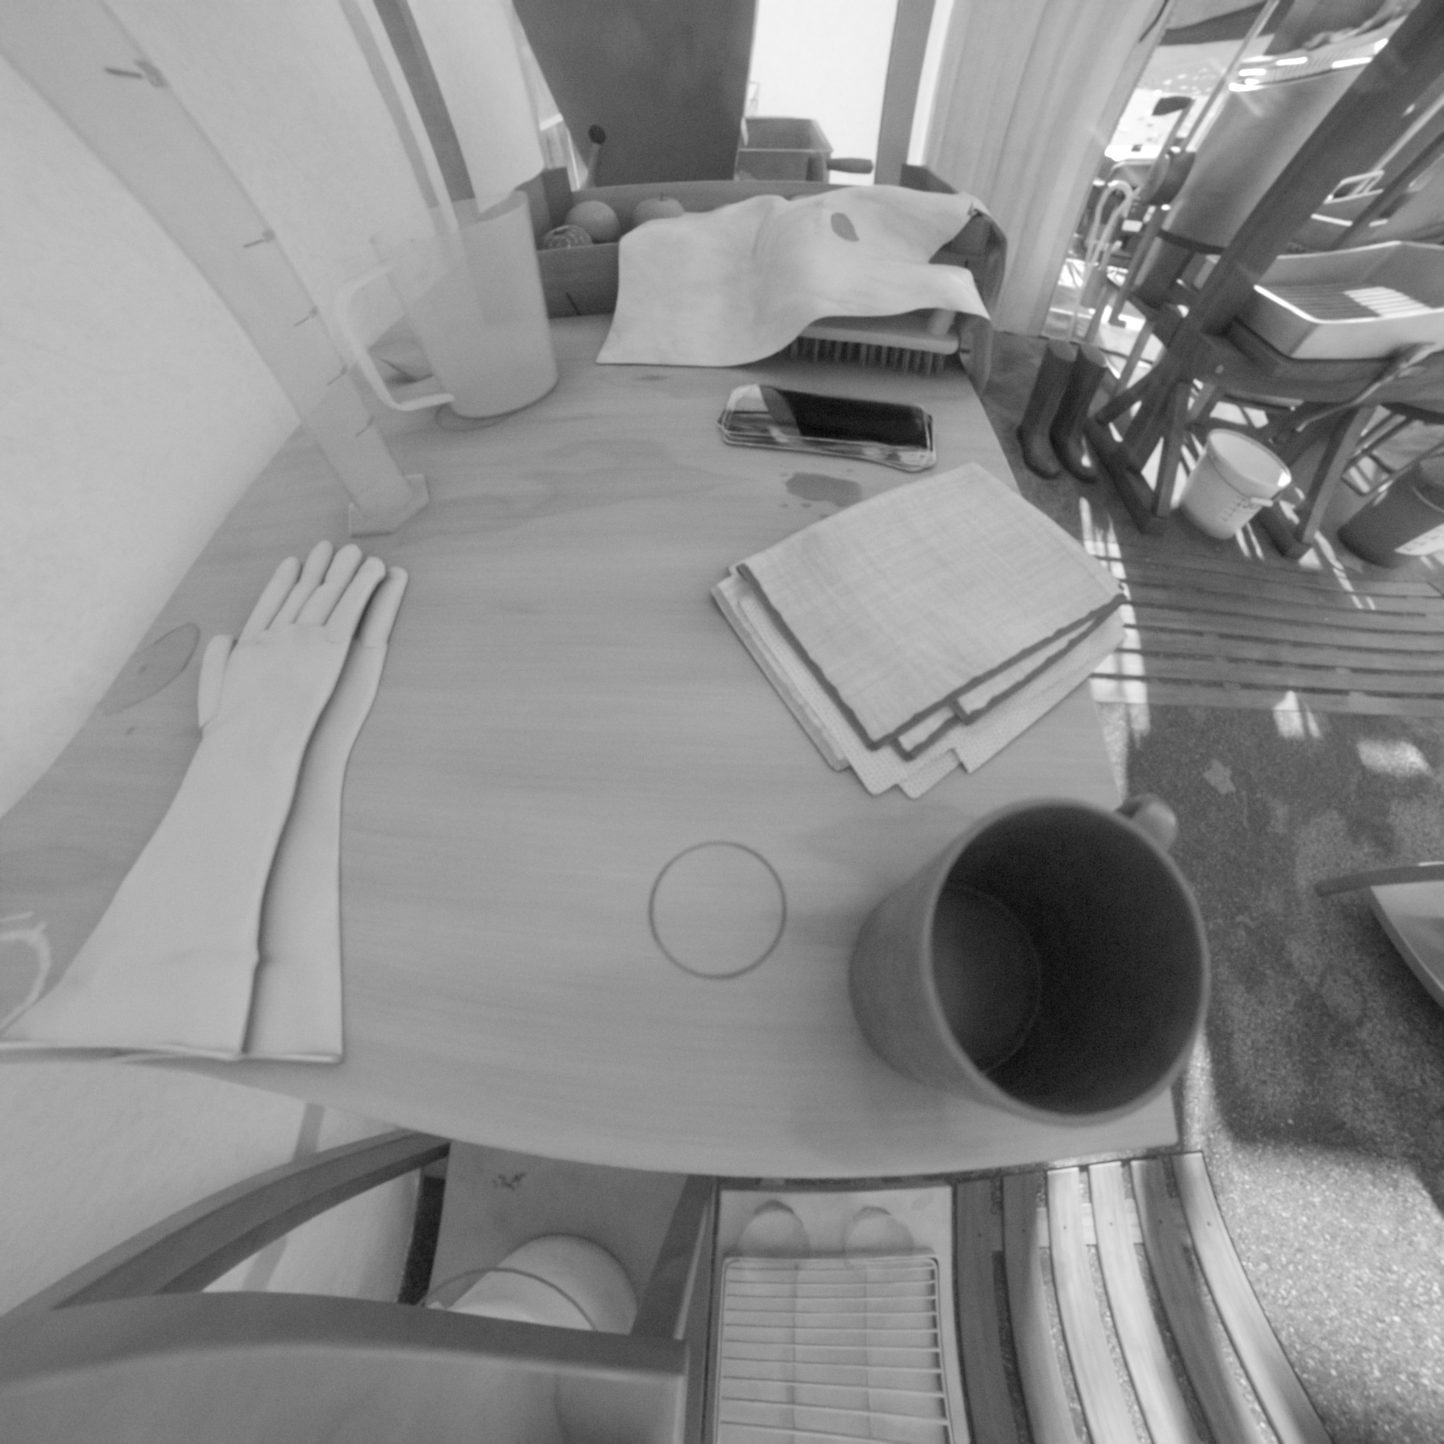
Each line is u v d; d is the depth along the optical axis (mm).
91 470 345
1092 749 247
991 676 250
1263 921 943
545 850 231
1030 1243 707
